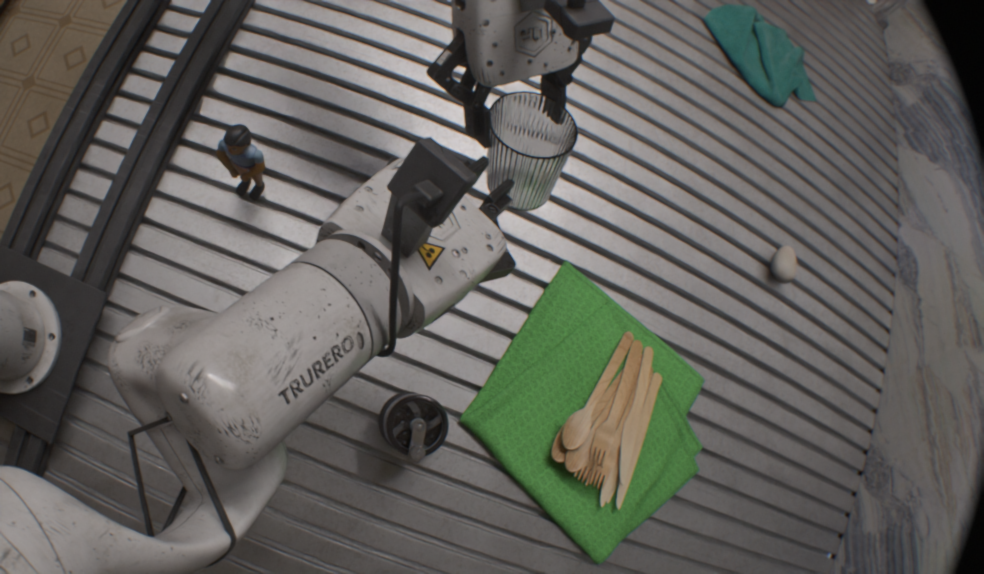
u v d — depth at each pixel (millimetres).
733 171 711
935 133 592
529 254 689
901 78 694
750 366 675
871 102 723
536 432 655
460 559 654
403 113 707
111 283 676
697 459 663
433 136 704
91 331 635
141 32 693
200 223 693
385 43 717
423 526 658
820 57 730
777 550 647
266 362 302
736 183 701
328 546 656
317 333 320
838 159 709
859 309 695
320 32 719
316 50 729
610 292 685
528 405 657
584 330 664
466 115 492
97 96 669
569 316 676
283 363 306
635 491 646
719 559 648
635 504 644
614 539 642
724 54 723
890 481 580
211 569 653
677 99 713
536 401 657
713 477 660
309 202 696
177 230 694
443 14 723
